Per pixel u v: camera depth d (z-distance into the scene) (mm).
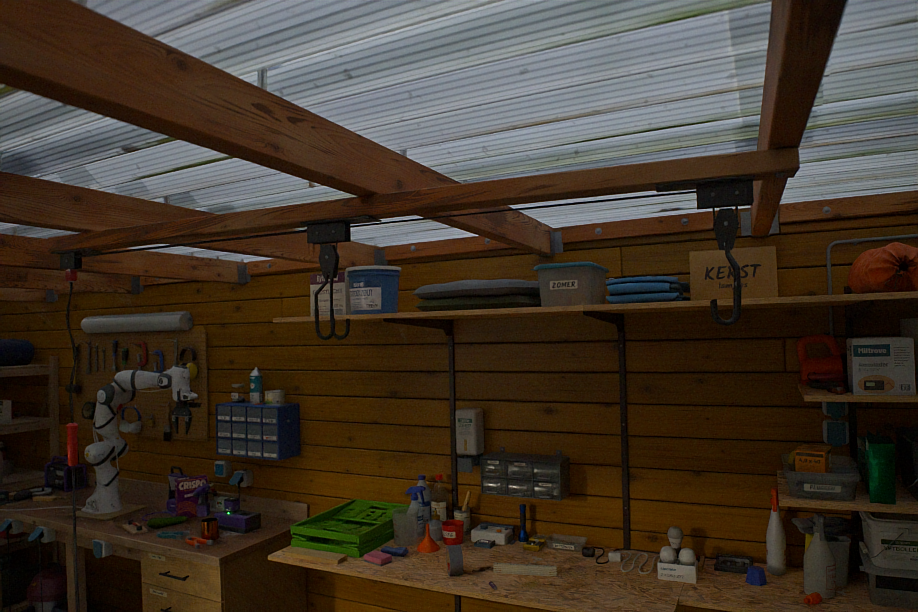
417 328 3017
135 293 3866
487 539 2670
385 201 1437
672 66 1086
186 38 1007
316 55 1103
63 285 3454
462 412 2800
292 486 3329
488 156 1618
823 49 746
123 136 1391
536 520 2746
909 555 1874
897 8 911
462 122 1413
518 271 2801
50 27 757
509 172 1781
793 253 2322
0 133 1313
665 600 2046
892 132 1510
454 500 2898
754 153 1179
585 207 2381
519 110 1352
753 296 2034
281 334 3382
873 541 1928
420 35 1028
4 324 4580
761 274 2026
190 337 3655
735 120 1480
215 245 2162
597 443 2629
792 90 881
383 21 904
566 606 2032
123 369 3872
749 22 986
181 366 3296
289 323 3360
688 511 2463
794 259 2320
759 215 1904
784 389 2325
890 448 1799
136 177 1677
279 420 3175
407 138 1487
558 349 2713
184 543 2919
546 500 2719
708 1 874
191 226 1624
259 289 3459
